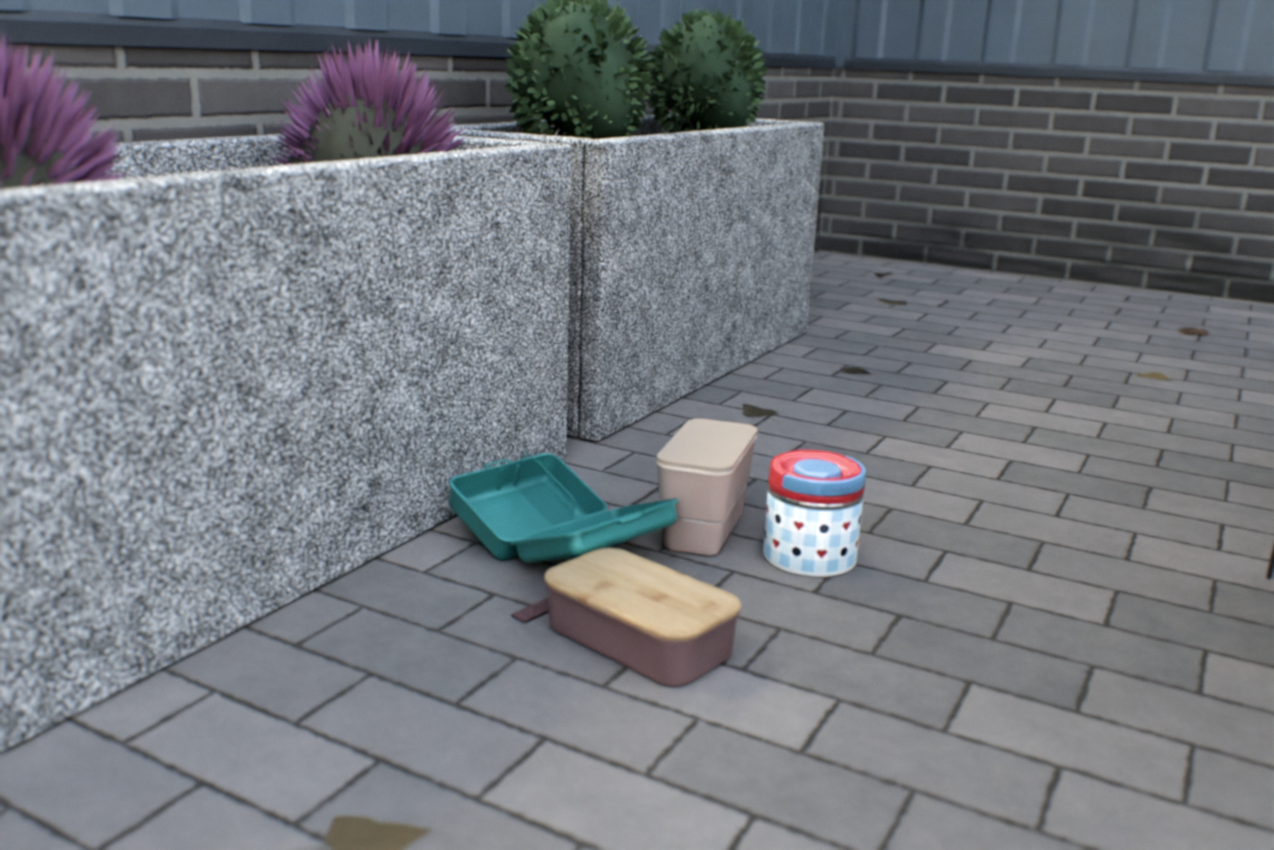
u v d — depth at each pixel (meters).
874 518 1.556
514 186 1.486
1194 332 2.747
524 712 1.066
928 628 1.254
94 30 1.341
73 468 0.981
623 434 1.867
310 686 1.096
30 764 0.961
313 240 1.185
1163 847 0.908
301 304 1.186
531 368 1.603
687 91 2.255
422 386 1.391
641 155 1.772
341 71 1.425
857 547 1.396
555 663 1.155
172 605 1.106
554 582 1.189
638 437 1.855
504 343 1.532
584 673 1.138
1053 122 3.319
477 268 1.447
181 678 1.101
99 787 0.935
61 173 1.035
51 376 0.947
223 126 1.542
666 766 0.992
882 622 1.264
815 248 3.736
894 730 1.058
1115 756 1.029
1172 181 3.204
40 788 0.931
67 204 0.931
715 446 1.436
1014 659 1.194
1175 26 3.101
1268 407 2.156
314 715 1.049
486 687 1.106
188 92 1.482
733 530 1.499
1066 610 1.308
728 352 2.223
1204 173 3.159
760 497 1.617
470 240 1.424
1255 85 3.044
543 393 1.643
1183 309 3.051
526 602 1.281
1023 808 0.952
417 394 1.386
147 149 1.375
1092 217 3.333
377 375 1.314
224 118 1.541
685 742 1.028
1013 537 1.509
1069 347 2.575
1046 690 1.136
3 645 0.951
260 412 1.163
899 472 1.737
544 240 1.573
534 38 1.821
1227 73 3.065
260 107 1.592
